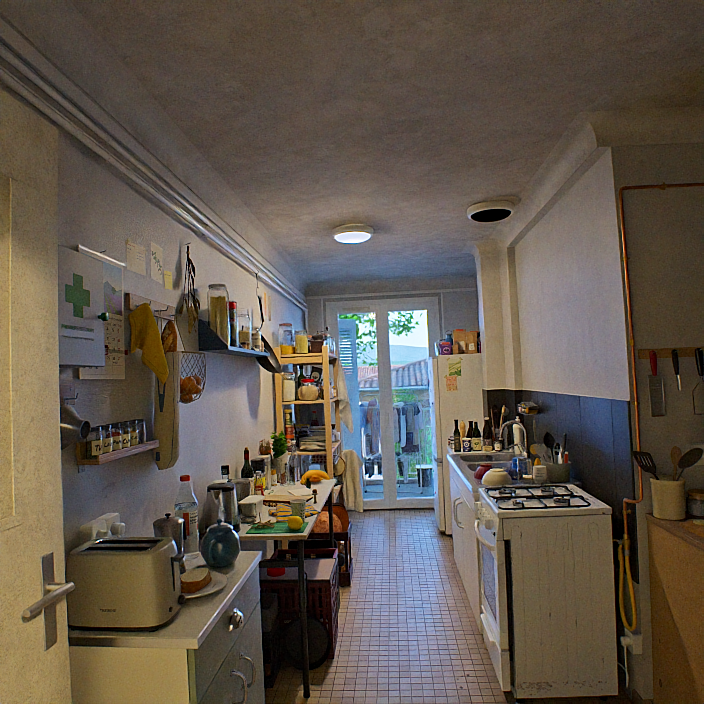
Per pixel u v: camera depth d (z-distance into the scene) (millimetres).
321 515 3876
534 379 3636
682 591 1863
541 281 3359
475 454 3905
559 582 2249
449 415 4743
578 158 2441
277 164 2556
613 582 2233
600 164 2343
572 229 2750
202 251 2670
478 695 2334
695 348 2147
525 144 2437
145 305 1884
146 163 2030
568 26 1580
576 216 2681
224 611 1469
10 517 983
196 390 2155
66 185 1520
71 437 1416
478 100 2020
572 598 2242
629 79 1890
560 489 2700
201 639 1255
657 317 2179
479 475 3017
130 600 1262
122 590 1265
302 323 5721
